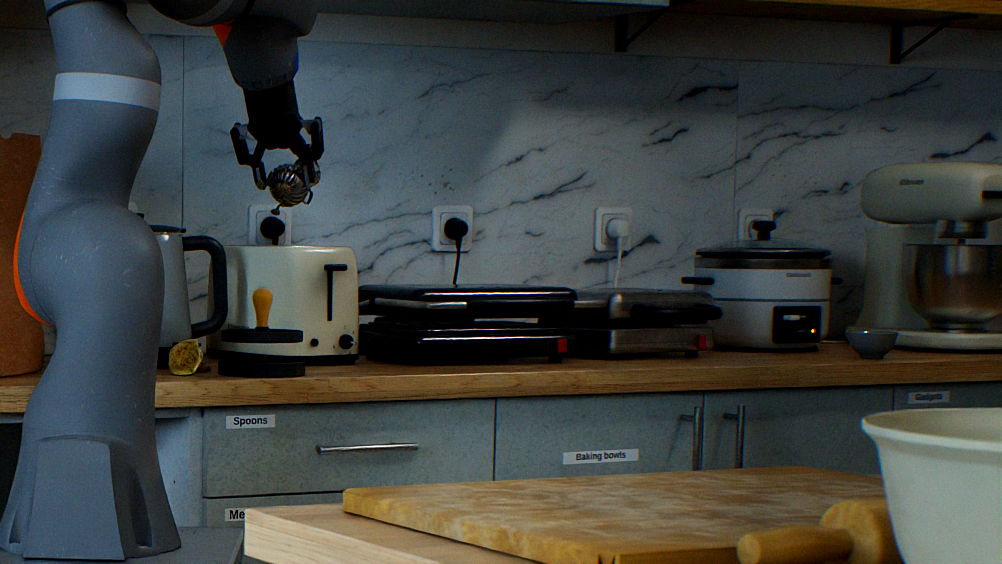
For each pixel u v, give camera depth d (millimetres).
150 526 2563
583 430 3219
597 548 1292
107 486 2494
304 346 3242
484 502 1508
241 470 2996
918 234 3864
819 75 4037
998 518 1023
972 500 1032
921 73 4134
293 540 1531
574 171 3842
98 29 2537
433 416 3111
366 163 3671
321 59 3614
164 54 3499
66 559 2528
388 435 3084
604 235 3872
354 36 3644
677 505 1496
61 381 2541
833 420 3409
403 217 3712
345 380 3023
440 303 3189
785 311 3632
